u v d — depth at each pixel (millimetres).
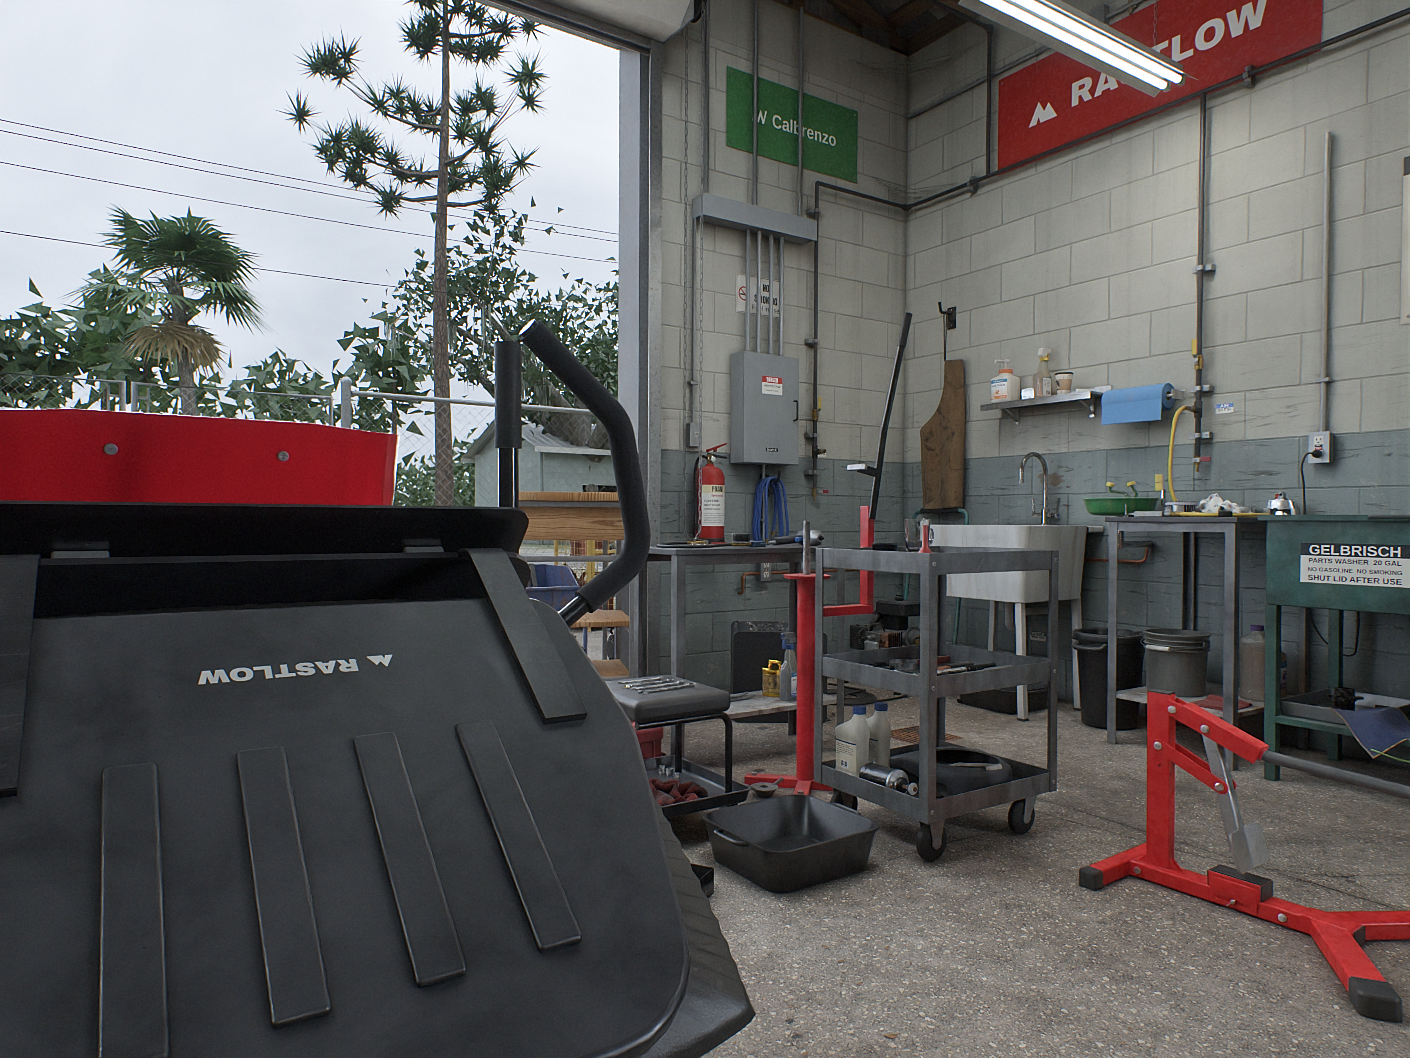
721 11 4505
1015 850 2387
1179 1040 1525
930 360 5099
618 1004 435
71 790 442
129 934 388
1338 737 3313
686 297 4285
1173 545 3936
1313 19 3482
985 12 3150
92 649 519
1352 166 3376
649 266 4180
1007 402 4455
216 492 1197
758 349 4608
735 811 2390
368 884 447
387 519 698
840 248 4971
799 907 2027
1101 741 3575
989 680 2361
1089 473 4271
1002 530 3965
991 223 4746
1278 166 3587
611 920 473
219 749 488
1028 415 4554
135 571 606
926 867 2266
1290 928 1948
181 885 418
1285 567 3015
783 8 4723
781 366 4603
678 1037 455
